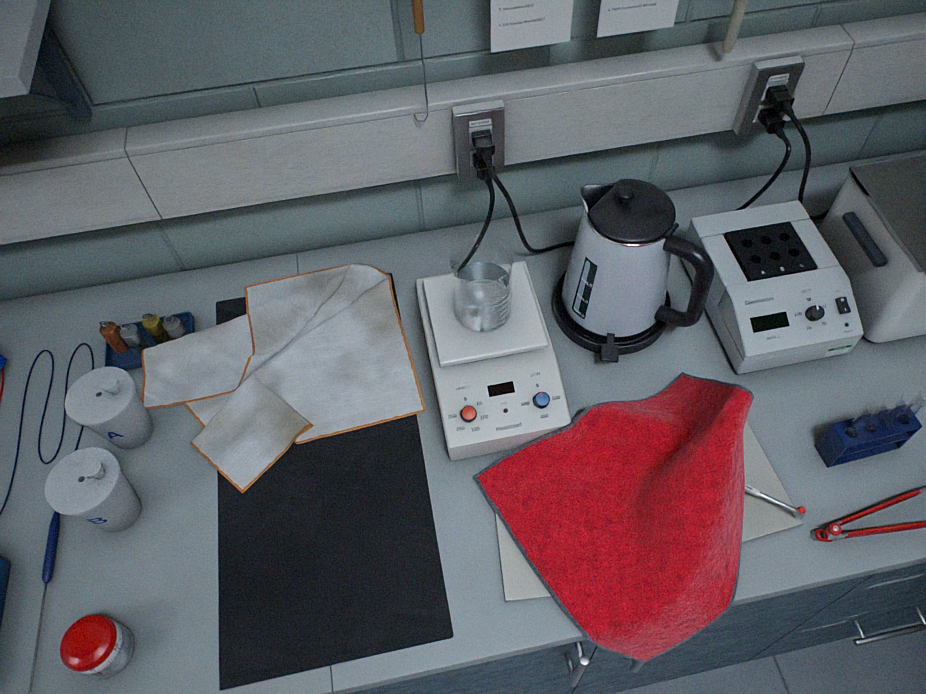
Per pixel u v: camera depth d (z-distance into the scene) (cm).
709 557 84.8
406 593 88.9
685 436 94.6
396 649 85.3
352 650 85.3
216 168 98.5
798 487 95.8
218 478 98.0
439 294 102.5
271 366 107.2
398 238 122.2
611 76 100.1
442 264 118.8
